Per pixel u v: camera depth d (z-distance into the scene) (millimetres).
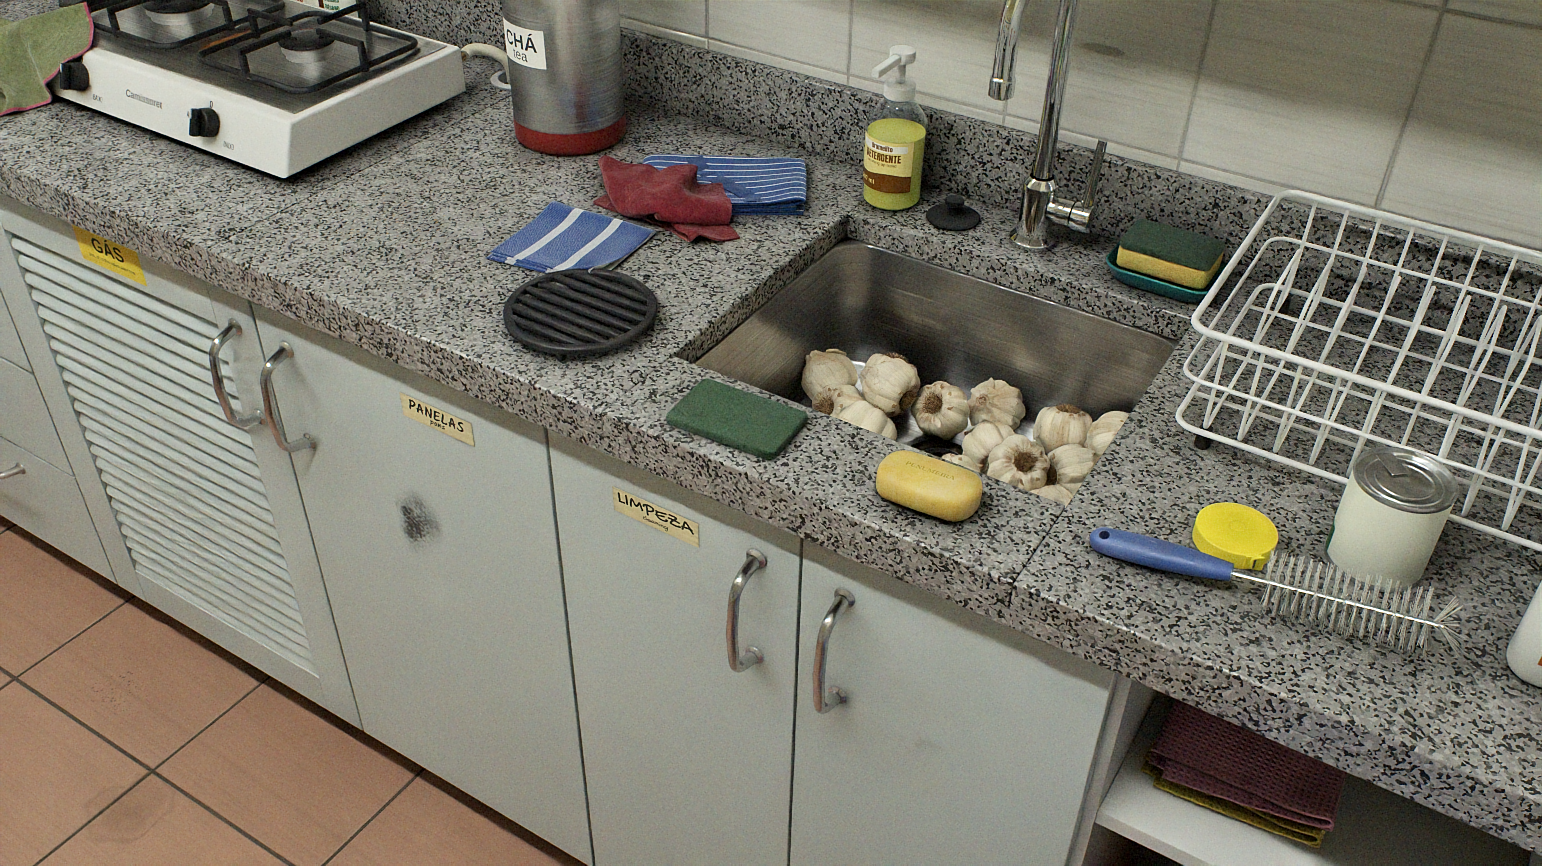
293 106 1497
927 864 1299
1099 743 1096
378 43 1653
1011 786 1168
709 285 1349
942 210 1474
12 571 2277
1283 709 930
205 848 1844
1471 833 1145
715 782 1435
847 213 1481
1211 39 1294
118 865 1820
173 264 1445
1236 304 1338
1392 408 1199
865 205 1495
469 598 1517
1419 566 996
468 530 1440
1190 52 1313
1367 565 999
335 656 1799
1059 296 1385
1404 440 1029
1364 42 1221
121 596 2233
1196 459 1134
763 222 1458
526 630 1485
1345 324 1312
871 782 1279
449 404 1334
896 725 1211
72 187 1495
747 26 1581
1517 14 1143
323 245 1401
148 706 2044
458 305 1310
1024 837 1195
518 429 1291
